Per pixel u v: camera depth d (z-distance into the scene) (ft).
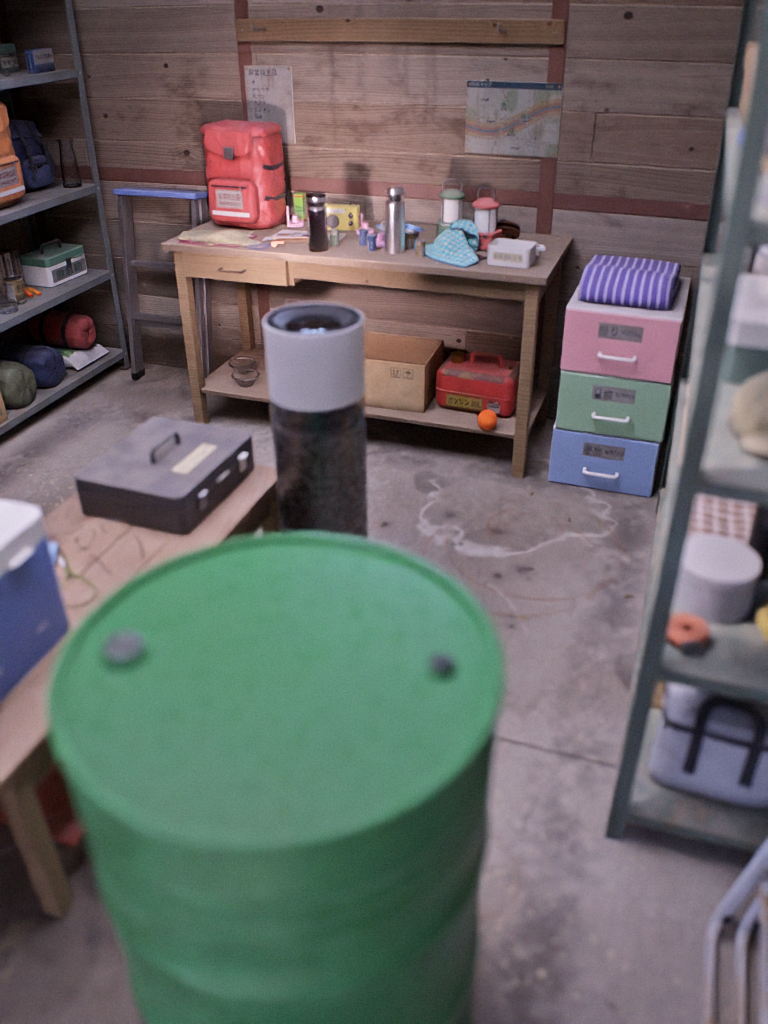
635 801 6.162
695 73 9.548
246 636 3.856
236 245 10.592
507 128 10.513
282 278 10.509
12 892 5.907
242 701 3.506
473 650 3.765
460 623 3.924
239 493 7.639
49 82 12.263
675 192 10.253
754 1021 5.100
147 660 3.721
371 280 10.213
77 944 5.580
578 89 10.043
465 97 10.513
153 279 13.375
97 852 3.402
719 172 8.193
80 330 13.054
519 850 6.200
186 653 3.759
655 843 6.230
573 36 9.770
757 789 5.938
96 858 3.512
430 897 3.466
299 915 3.133
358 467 7.188
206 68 11.401
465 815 3.413
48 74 11.163
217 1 10.906
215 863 2.970
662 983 5.326
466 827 3.486
